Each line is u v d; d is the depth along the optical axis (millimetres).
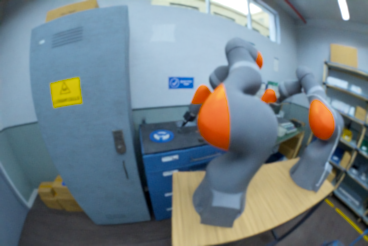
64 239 598
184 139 933
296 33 1473
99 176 727
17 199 496
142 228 1018
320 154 389
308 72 517
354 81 619
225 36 1140
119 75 575
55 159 575
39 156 885
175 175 638
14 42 355
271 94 892
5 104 509
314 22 957
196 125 1181
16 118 641
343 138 802
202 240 318
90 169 688
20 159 754
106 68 539
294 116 2005
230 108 297
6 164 495
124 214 936
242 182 333
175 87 1184
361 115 485
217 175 376
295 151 1590
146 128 1096
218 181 367
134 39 909
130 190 850
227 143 309
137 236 920
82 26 406
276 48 1420
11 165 585
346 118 883
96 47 481
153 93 1140
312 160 422
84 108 564
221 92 348
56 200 881
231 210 311
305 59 1506
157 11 862
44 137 508
